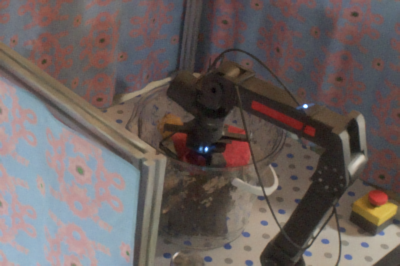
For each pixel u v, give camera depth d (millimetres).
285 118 1436
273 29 2082
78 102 1122
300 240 1528
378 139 1924
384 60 1862
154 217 1078
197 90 1540
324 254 1779
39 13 1893
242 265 1738
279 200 1918
